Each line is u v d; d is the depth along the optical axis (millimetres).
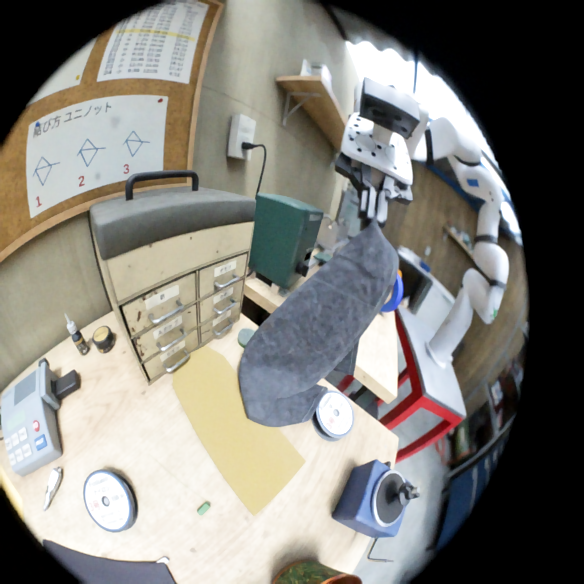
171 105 198
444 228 1191
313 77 223
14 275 107
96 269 283
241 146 368
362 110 84
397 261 141
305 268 351
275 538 124
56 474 81
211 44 119
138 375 263
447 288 1462
